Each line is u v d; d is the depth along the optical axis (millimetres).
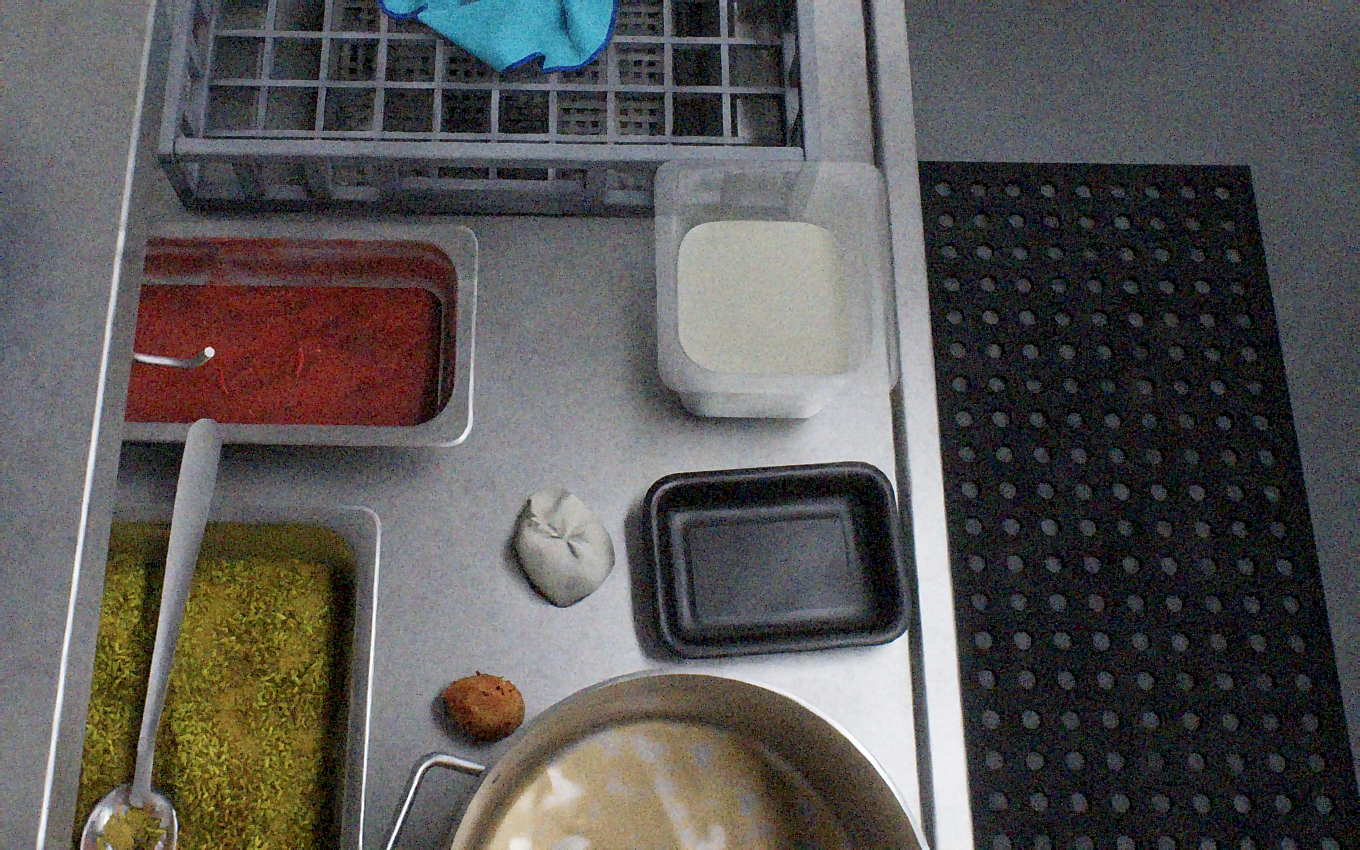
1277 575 2046
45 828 545
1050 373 2151
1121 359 2160
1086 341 2170
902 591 1102
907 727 1103
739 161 1163
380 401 1184
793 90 1275
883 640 1088
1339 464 2115
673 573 1139
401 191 1216
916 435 1167
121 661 1102
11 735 555
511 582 1138
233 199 1233
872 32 1305
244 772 1077
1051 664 1998
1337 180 2281
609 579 1140
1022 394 2138
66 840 566
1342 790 1943
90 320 617
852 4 1333
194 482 1091
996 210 2246
